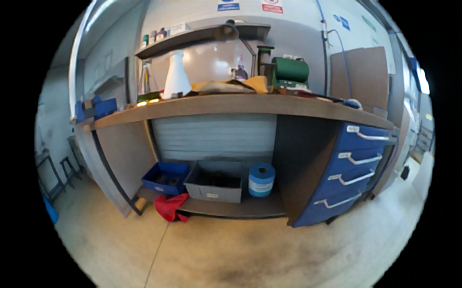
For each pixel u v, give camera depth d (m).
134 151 0.896
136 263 0.261
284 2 0.439
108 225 0.414
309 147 0.410
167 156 1.197
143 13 0.415
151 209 0.778
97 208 0.490
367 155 0.247
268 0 0.453
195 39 0.631
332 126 0.267
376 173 0.555
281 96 0.207
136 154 0.923
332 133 0.268
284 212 0.635
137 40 0.586
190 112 0.231
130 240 0.416
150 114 0.235
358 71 0.380
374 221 0.311
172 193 0.771
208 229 0.696
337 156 0.256
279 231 0.649
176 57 0.266
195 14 0.559
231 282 0.315
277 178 0.826
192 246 0.546
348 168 0.274
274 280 0.298
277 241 0.574
